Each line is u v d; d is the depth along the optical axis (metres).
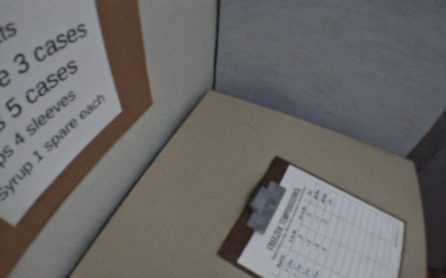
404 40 0.338
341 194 0.372
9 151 0.147
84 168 0.252
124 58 0.260
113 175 0.339
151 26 0.304
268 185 0.380
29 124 0.162
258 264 0.286
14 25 0.118
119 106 0.282
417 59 0.345
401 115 0.440
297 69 0.501
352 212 0.345
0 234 0.143
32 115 0.163
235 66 0.572
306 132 0.492
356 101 0.481
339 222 0.332
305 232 0.322
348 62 0.432
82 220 0.289
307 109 0.562
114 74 0.253
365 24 0.363
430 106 0.384
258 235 0.319
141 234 0.313
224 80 0.618
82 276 0.253
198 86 0.562
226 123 0.498
